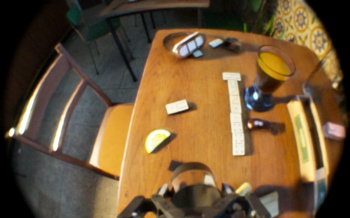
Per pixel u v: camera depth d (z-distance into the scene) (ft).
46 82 1.315
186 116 1.181
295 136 0.976
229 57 1.427
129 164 1.056
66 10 6.460
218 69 1.364
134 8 2.338
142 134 1.154
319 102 1.067
